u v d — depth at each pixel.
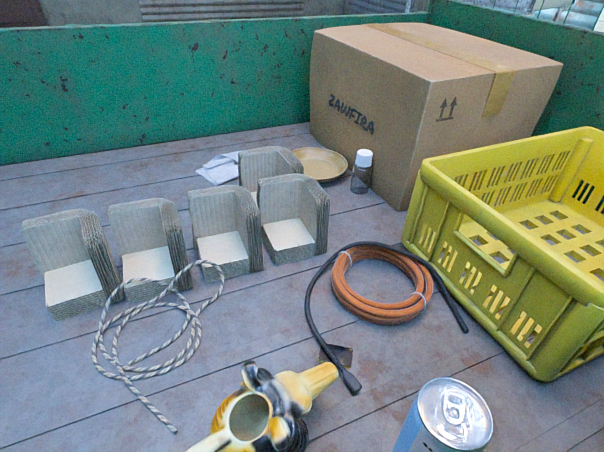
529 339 0.528
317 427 0.423
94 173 0.834
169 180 0.821
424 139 0.671
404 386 0.466
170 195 0.778
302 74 1.007
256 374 0.378
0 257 0.618
